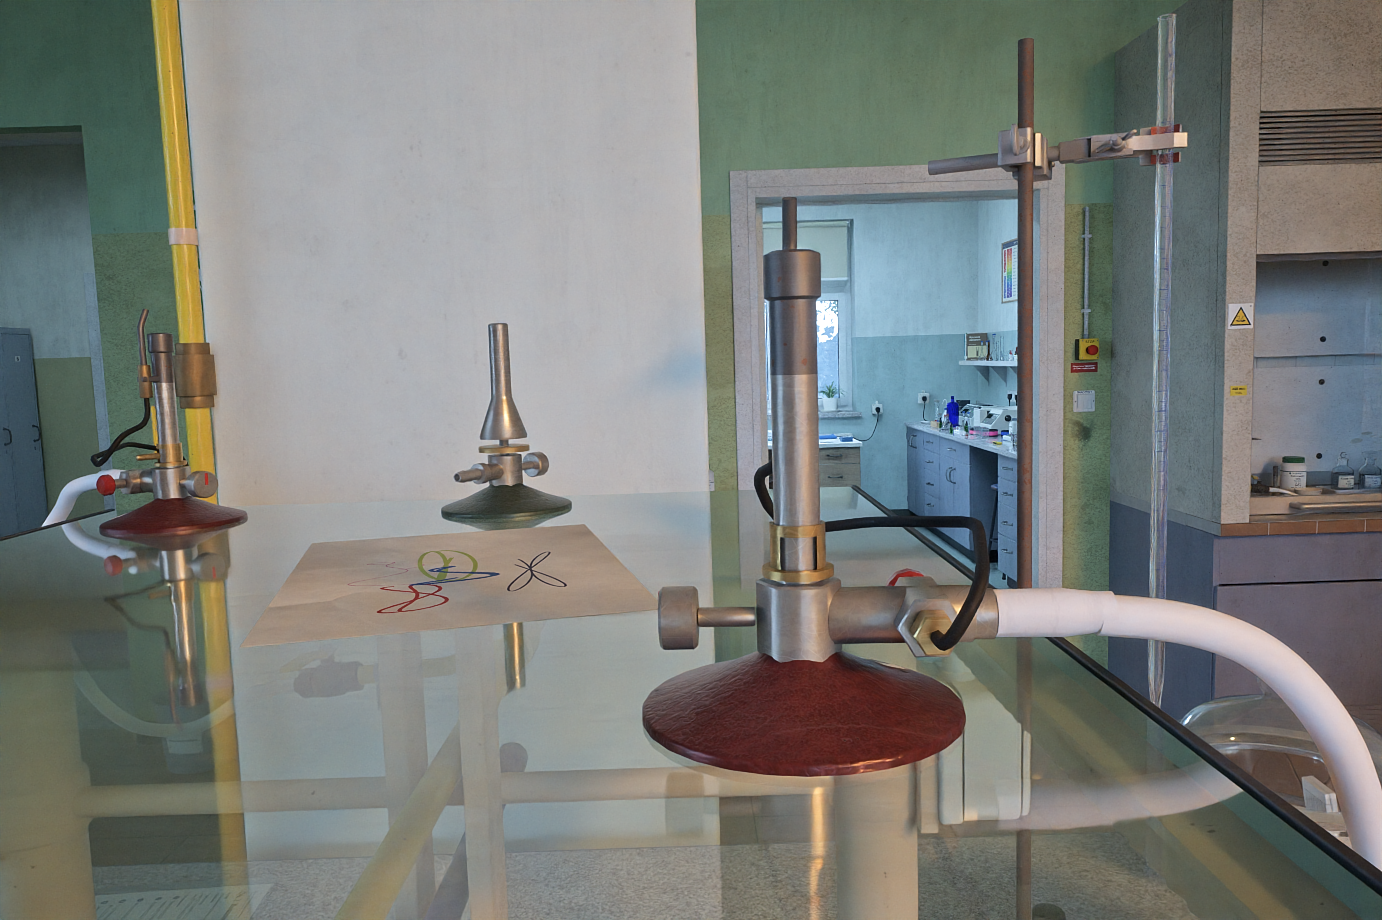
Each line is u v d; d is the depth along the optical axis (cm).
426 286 120.4
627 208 119.7
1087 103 379.5
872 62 377.4
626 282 120.5
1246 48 298.5
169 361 71.1
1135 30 376.9
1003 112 379.6
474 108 118.4
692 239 120.1
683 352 121.4
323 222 119.6
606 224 119.8
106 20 373.8
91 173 379.4
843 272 863.1
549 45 117.7
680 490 123.1
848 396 891.9
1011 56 377.5
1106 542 396.7
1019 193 78.9
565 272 120.4
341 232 119.7
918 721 27.4
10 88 376.0
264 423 121.9
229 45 117.4
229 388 121.5
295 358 121.2
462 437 122.3
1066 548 396.8
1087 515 395.5
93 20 373.8
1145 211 356.8
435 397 121.8
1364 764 28.9
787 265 28.0
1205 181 315.6
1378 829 29.4
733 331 387.2
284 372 121.3
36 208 673.1
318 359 121.2
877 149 380.6
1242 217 303.5
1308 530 313.4
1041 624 28.7
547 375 121.6
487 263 120.2
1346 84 299.7
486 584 48.7
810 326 28.4
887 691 28.5
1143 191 357.9
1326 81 299.6
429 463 122.6
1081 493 394.6
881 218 854.8
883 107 379.1
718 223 383.0
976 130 380.2
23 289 678.5
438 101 118.2
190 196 116.8
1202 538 324.4
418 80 118.0
